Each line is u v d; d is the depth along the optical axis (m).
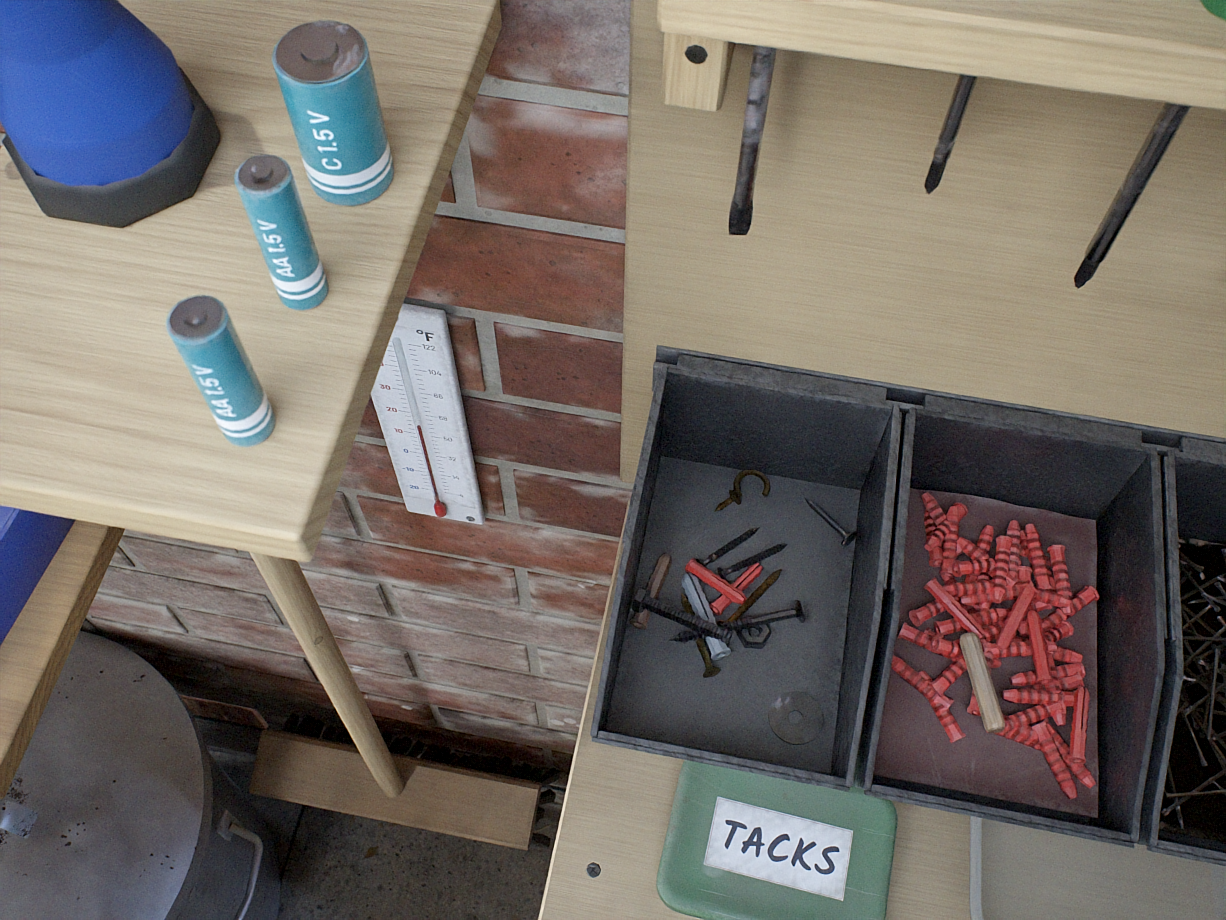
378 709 1.224
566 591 0.864
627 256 0.462
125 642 1.196
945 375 0.487
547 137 0.472
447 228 0.533
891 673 0.495
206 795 1.095
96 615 1.136
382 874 1.460
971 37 0.292
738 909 0.567
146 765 1.075
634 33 0.369
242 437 0.313
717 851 0.582
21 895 1.006
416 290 0.578
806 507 0.549
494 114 0.466
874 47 0.300
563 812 0.615
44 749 1.065
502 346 0.607
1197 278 0.412
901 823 0.613
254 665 1.176
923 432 0.502
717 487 0.554
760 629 0.514
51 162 0.337
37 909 1.004
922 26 0.292
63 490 0.312
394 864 1.466
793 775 0.446
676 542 0.540
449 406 0.650
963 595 0.499
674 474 0.557
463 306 0.582
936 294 0.446
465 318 0.593
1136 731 0.447
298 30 0.330
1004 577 0.500
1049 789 0.470
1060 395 0.484
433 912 1.438
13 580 0.570
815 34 0.300
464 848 1.476
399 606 0.956
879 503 0.483
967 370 0.482
